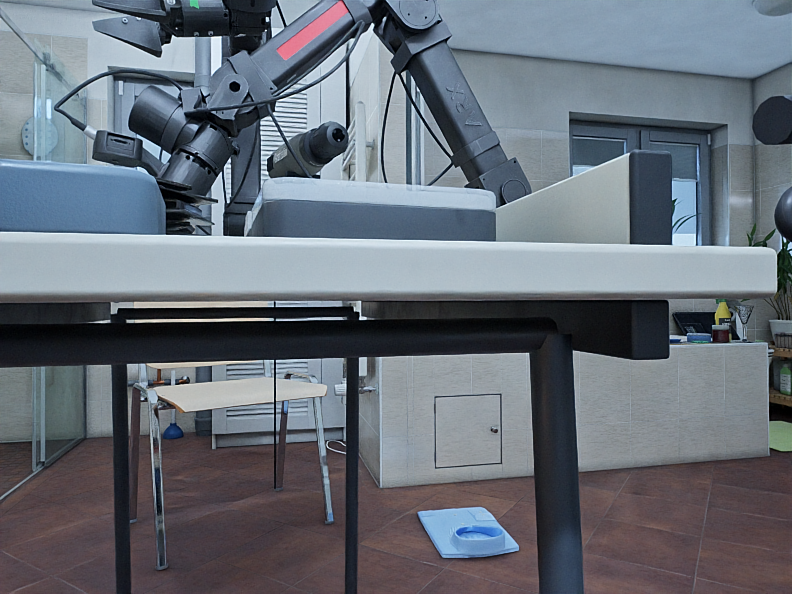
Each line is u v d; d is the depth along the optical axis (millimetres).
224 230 992
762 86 4104
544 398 278
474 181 757
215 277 184
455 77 735
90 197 207
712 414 2625
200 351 242
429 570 1569
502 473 2381
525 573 1549
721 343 2677
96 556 1666
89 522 1924
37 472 2495
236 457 2716
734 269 231
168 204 499
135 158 623
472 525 1769
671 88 4019
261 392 1745
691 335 2766
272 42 682
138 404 1869
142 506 2071
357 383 932
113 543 1755
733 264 231
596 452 2484
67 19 3126
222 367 2862
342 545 1732
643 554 1661
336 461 2639
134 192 214
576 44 3594
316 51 696
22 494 2208
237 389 1837
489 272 206
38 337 228
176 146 663
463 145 742
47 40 3101
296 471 2488
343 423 3000
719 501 2092
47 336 229
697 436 2605
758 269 234
